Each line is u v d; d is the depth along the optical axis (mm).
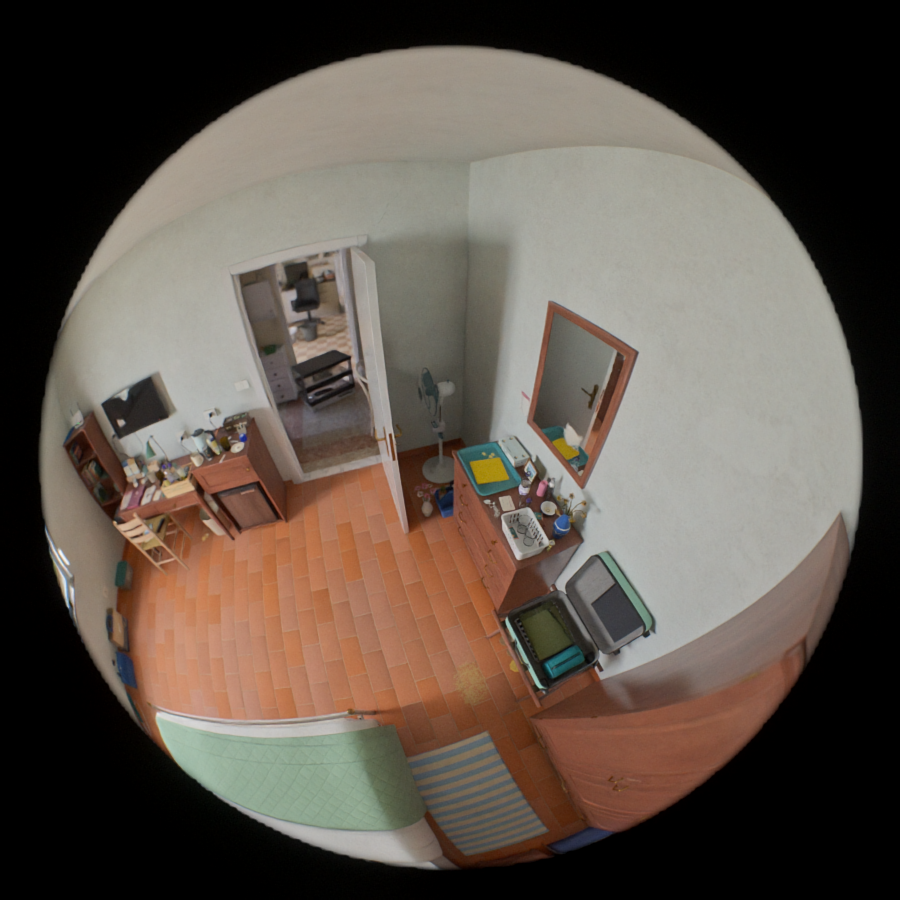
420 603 2220
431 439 3324
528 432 2042
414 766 1327
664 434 1018
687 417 897
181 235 1169
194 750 706
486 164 1444
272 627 1971
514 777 1254
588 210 971
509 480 1987
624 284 981
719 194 410
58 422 1032
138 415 1756
